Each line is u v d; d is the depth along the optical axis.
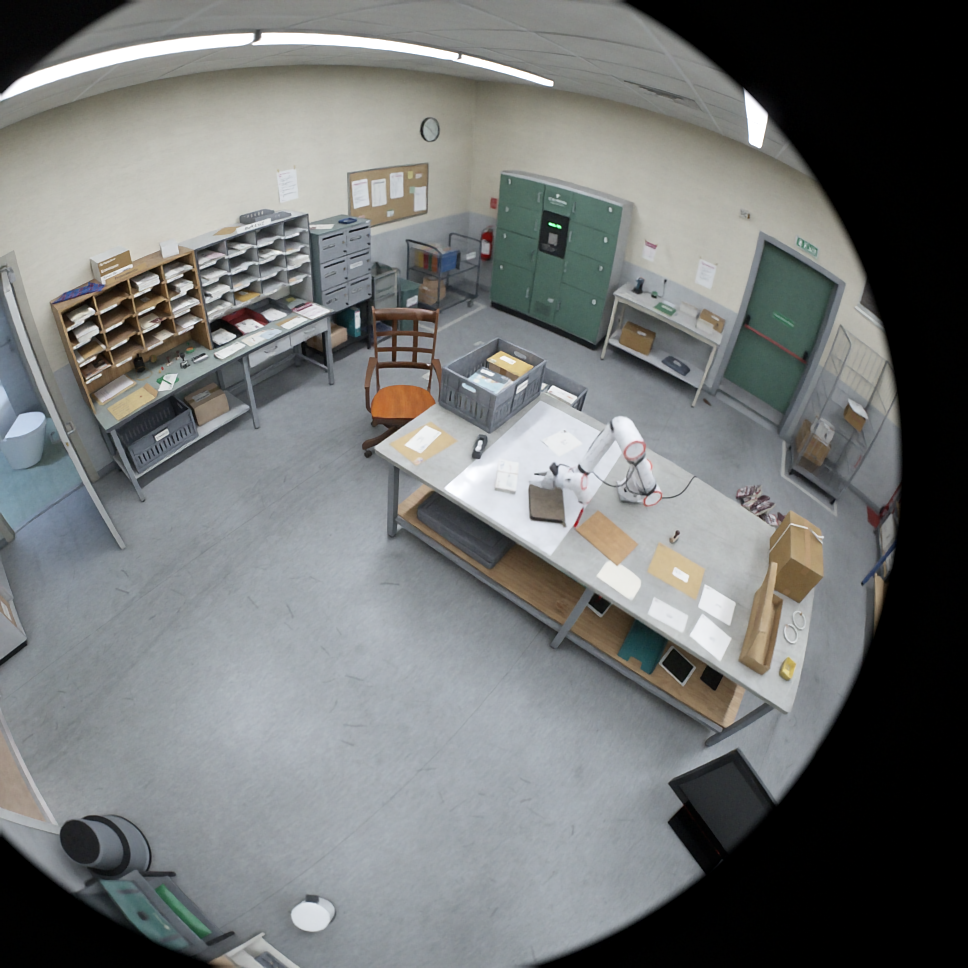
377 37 1.703
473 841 1.769
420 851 1.745
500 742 2.184
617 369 4.839
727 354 4.170
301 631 2.719
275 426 4.100
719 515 2.278
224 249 3.208
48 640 2.511
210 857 1.656
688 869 1.345
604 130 3.754
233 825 1.819
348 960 1.238
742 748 1.838
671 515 2.301
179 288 3.068
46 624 2.599
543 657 2.547
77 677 2.352
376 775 2.077
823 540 2.924
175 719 2.249
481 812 1.891
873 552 2.686
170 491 3.545
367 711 2.353
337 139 3.671
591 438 2.770
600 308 4.711
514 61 2.256
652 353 4.678
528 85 3.961
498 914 1.417
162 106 2.380
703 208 3.495
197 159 2.876
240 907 1.447
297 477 3.652
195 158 2.859
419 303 5.505
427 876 1.633
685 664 2.178
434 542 2.962
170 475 3.674
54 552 3.058
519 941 1.262
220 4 0.837
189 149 2.773
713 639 1.722
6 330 3.535
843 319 2.751
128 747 2.074
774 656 1.574
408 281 5.039
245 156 3.156
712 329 3.824
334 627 2.742
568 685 2.397
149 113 2.347
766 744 1.794
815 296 3.048
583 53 1.458
